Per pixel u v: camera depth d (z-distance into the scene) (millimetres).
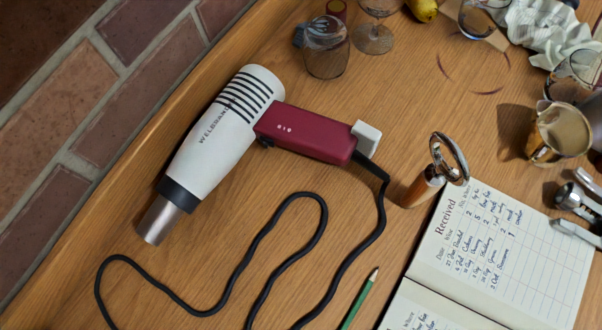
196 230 429
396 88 486
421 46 510
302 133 414
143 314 395
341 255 412
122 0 290
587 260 377
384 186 414
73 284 400
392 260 407
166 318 393
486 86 482
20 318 343
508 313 365
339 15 471
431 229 403
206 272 411
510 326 366
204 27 410
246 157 460
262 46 520
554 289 369
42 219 330
